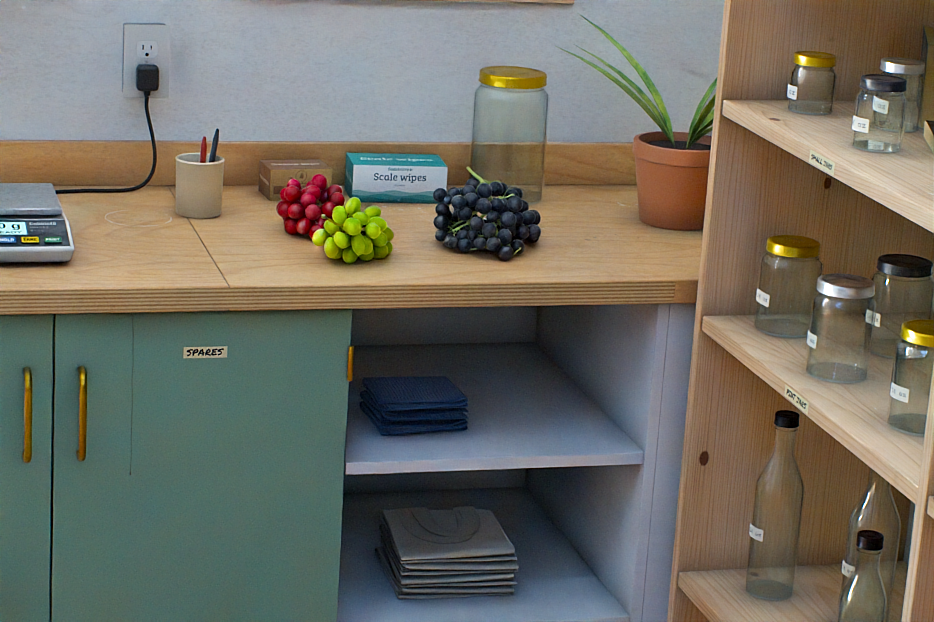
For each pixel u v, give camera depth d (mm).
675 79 3816
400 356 3731
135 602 3203
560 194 3728
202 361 3128
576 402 3559
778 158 3198
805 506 3370
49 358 3069
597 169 3801
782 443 3244
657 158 3501
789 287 3260
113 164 3581
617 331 3458
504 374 3673
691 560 3345
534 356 3777
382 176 3583
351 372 3184
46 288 3020
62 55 3534
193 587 3220
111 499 3150
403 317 3784
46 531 3138
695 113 3563
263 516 3217
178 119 3611
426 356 3740
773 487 3284
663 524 3392
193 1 3564
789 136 2936
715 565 3358
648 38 3782
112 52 3553
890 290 3143
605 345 3512
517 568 3577
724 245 3214
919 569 2608
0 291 3002
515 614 3406
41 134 3560
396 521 3543
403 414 3359
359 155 3637
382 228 3225
